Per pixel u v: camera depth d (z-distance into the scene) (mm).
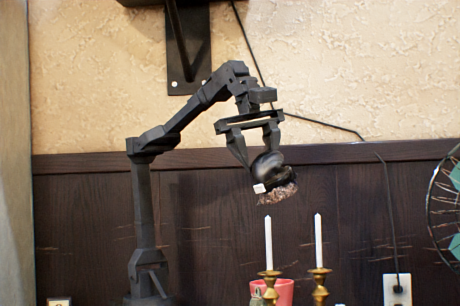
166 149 1982
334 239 2211
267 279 1714
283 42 2244
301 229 2224
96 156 2274
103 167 2272
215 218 2249
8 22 2167
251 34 2254
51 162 2288
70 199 2294
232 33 2259
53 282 2295
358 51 2222
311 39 2236
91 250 2285
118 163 2267
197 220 2255
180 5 2268
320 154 2209
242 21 2257
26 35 2295
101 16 2299
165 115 2276
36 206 2304
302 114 2236
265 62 2248
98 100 2297
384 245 2200
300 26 2240
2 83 2111
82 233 2288
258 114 1776
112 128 2291
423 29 2205
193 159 2245
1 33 2117
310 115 2233
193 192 2257
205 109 1883
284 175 1715
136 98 2285
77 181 2292
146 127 2281
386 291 2196
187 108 1872
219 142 2259
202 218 2253
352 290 2207
